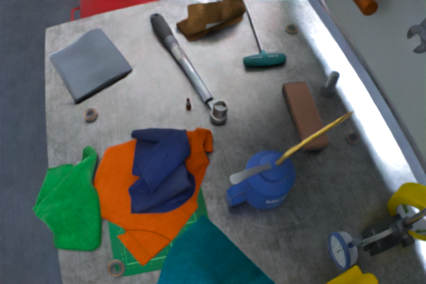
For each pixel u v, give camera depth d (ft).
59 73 2.468
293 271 1.836
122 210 1.975
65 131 2.242
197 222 1.955
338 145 2.219
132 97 2.378
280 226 1.961
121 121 2.284
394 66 1.920
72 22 2.758
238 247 1.902
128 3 3.925
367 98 2.410
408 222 1.570
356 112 2.348
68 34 2.687
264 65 2.503
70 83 2.418
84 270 1.815
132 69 2.499
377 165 2.152
